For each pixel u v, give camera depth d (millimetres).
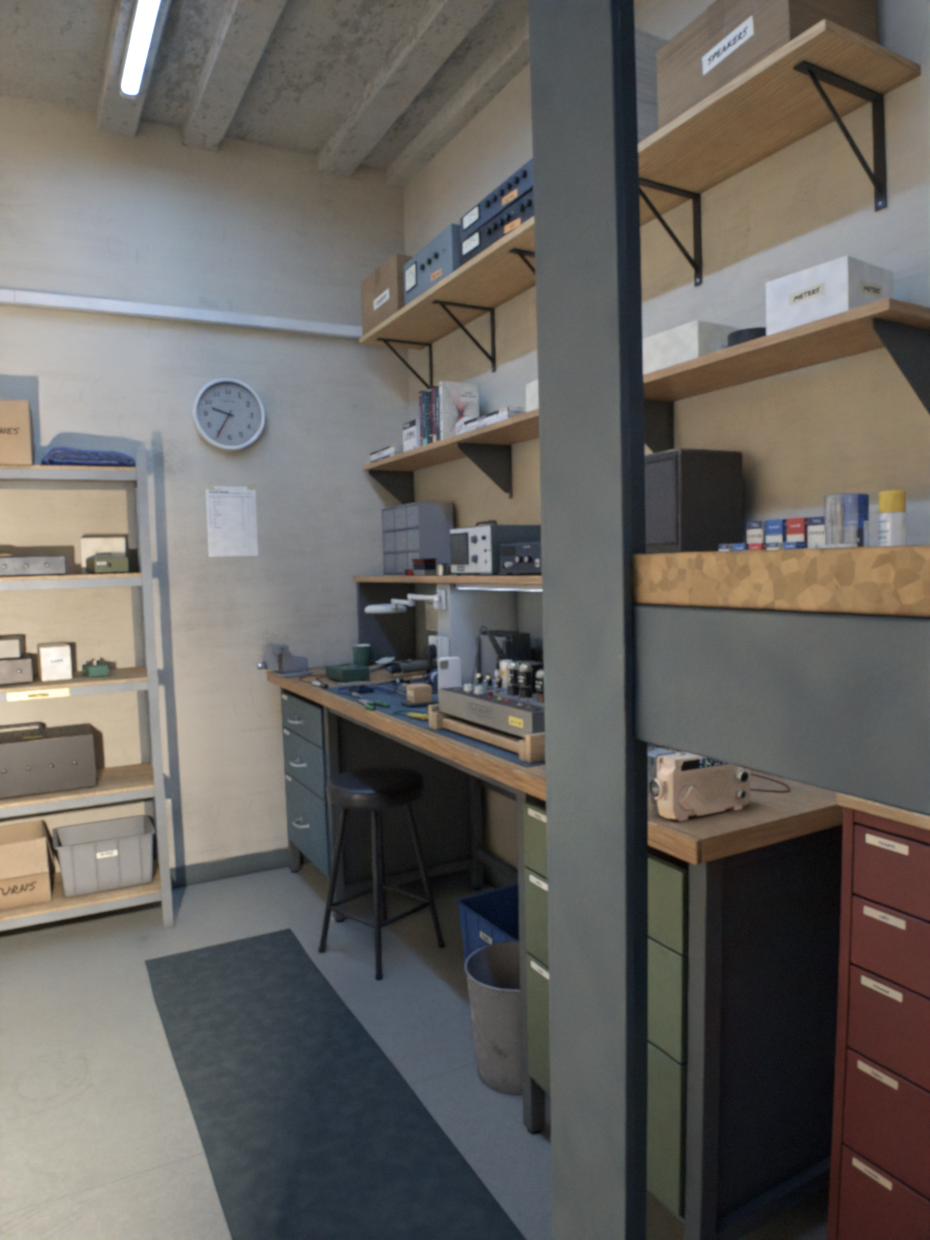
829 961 1538
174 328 3331
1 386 3044
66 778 2914
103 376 3214
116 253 3208
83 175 3131
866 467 1779
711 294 2146
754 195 1995
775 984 1467
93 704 3264
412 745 2350
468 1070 2139
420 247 3650
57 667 2961
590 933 214
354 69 2938
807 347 1695
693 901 1355
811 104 1709
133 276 3244
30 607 3136
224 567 3484
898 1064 1254
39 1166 1785
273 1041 2282
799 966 1496
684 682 182
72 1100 2025
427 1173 1756
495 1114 1958
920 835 1212
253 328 3471
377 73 2956
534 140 214
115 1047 2264
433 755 2230
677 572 183
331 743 3019
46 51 2732
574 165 200
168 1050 2250
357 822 3115
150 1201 1684
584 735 211
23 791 2846
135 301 3253
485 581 2650
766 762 162
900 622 135
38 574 2837
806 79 1615
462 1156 1809
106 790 2925
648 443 2248
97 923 3095
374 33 2731
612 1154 210
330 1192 1703
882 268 1615
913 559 133
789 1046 1498
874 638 140
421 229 3631
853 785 145
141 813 3373
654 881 1425
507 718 1893
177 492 3375
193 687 3449
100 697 3275
